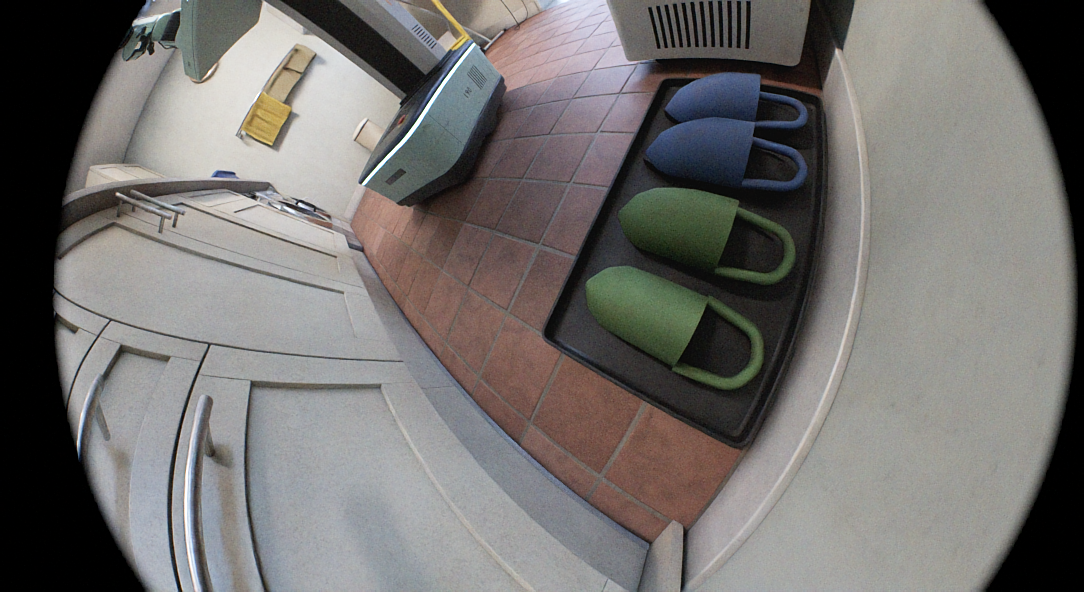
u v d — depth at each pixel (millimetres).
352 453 150
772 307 240
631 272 274
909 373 58
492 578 109
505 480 279
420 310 621
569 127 504
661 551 190
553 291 411
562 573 127
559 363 375
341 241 854
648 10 269
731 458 225
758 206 270
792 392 185
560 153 493
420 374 431
